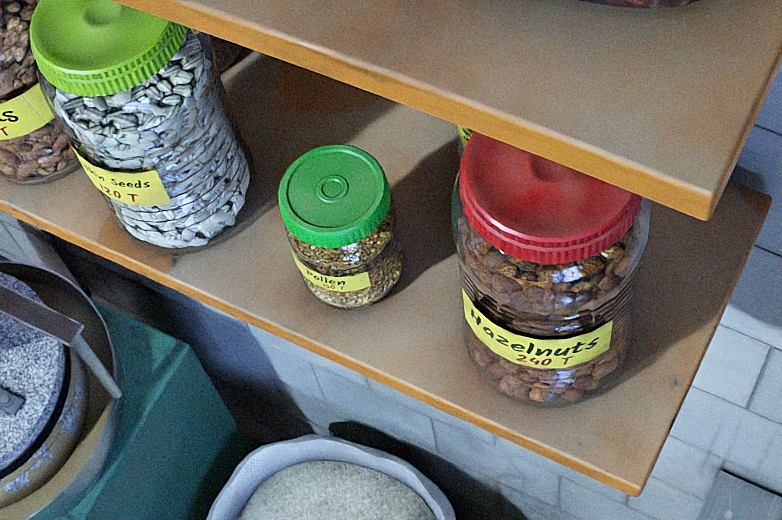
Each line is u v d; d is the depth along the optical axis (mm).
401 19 505
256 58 943
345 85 925
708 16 495
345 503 1843
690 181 462
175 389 1657
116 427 1578
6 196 908
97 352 1637
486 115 486
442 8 506
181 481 1799
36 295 1539
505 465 1754
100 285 1962
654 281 838
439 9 506
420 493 1824
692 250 846
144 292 1875
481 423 813
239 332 1815
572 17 499
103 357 1633
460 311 839
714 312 825
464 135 814
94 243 885
